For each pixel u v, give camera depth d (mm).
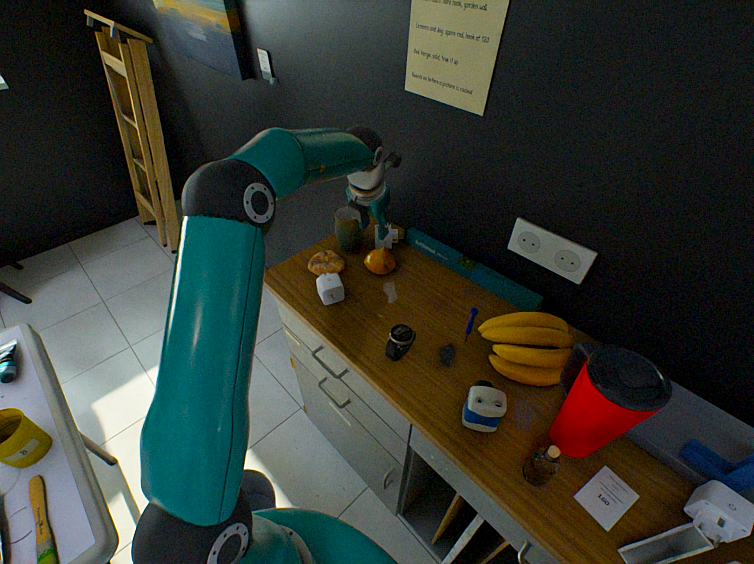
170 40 1571
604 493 592
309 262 971
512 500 590
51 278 2325
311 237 1606
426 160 918
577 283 771
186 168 2479
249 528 380
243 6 1153
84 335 1999
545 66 626
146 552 333
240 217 360
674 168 569
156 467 330
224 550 349
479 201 862
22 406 903
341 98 1032
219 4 1174
